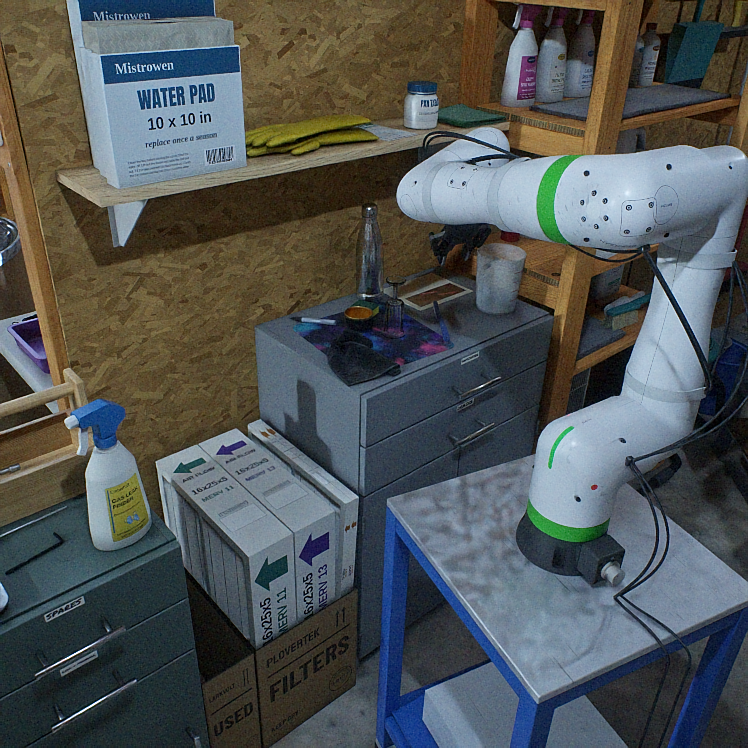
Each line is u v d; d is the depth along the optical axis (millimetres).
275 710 1738
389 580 1432
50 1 1231
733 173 1008
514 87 1894
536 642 1086
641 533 1294
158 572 1222
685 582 1197
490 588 1175
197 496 1627
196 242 1598
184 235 1572
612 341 2274
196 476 1687
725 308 3795
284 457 1774
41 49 1251
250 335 1801
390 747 1702
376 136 1588
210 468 1714
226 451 1772
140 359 1624
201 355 1728
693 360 1145
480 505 1348
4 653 1083
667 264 1102
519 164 1092
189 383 1738
